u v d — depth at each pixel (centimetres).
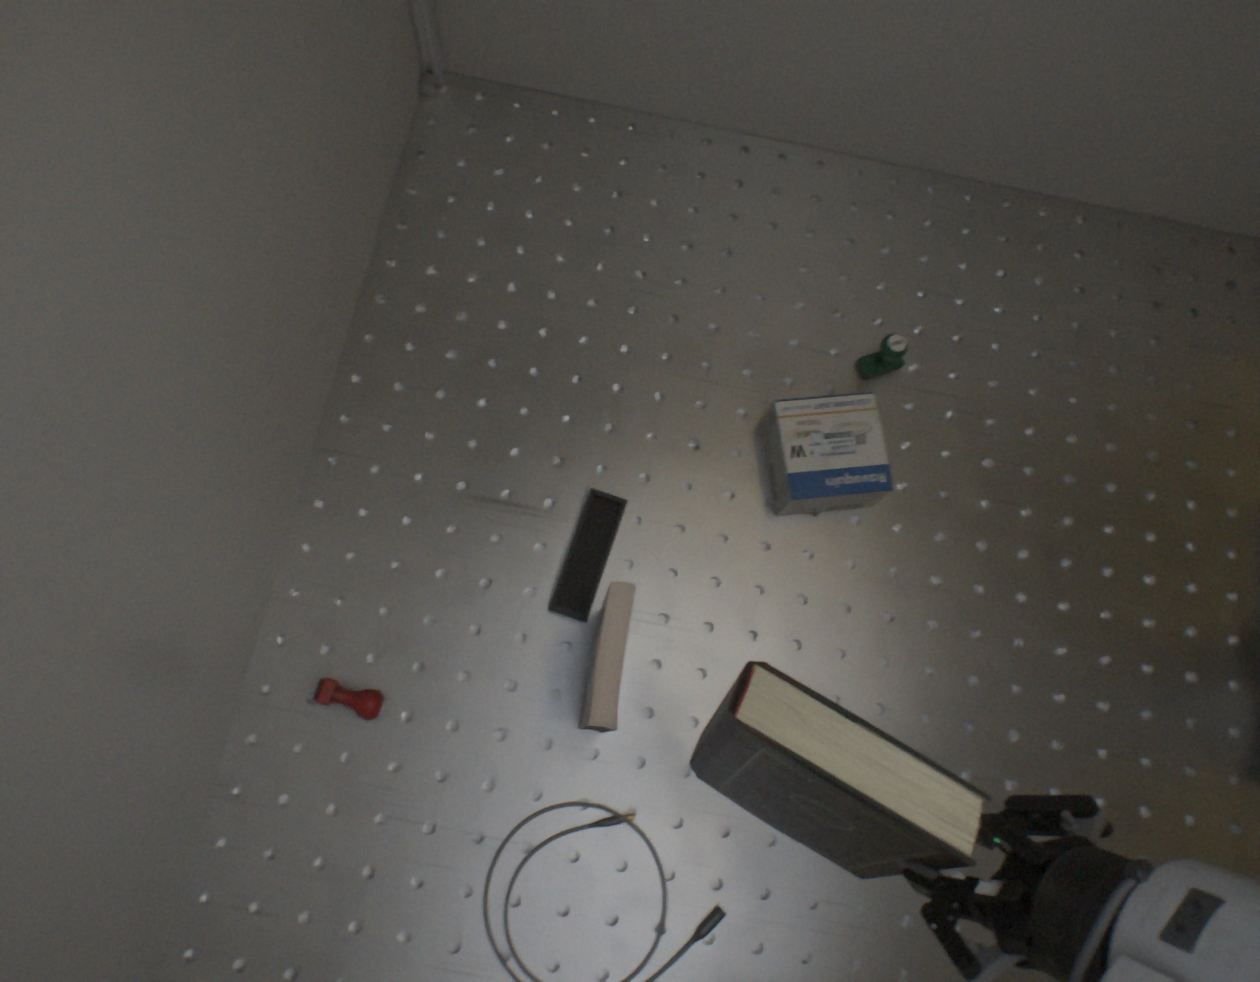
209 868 92.5
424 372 108.8
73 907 70.2
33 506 55.4
